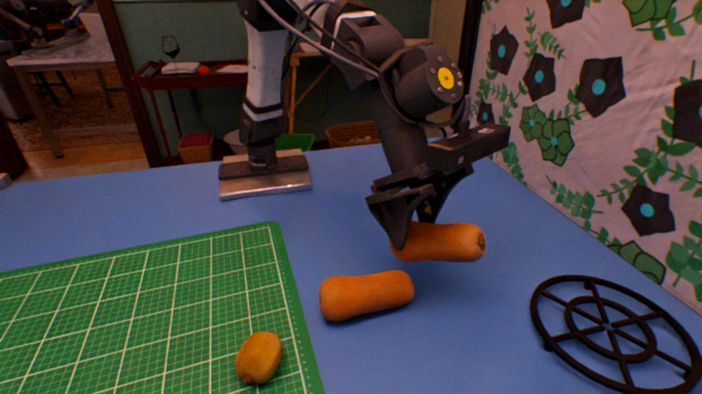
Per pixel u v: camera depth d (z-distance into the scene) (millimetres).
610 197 609
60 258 610
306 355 448
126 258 605
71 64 2743
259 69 661
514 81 800
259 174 819
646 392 392
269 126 762
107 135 3463
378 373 430
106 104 4300
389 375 428
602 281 531
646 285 549
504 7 801
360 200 760
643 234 563
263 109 717
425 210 521
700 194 482
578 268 581
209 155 2476
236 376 426
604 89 594
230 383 418
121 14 2318
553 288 544
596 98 610
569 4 639
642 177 553
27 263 601
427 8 2777
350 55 442
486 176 847
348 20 443
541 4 699
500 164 887
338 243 638
